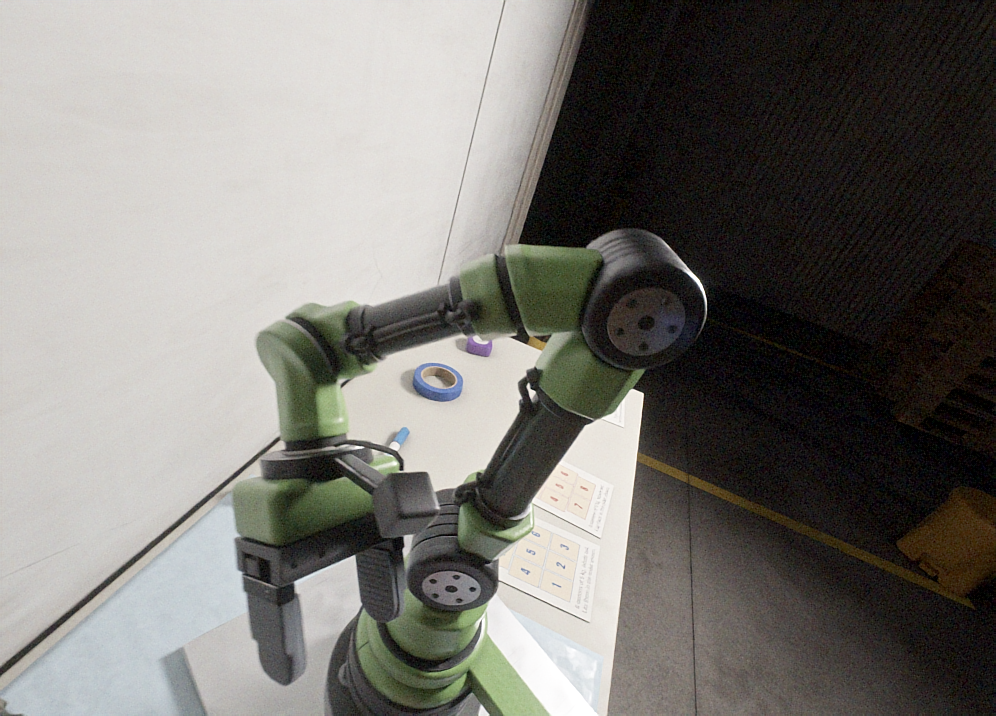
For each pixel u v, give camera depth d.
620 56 4.619
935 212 4.587
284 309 0.736
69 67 0.354
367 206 0.844
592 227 5.742
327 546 0.276
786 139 4.749
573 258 0.257
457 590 0.377
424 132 0.930
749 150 4.886
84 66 0.363
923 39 4.108
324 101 0.629
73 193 0.391
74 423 0.476
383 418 0.957
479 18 0.949
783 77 4.548
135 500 0.598
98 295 0.446
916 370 3.941
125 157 0.418
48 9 0.329
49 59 0.341
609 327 0.253
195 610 0.583
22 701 0.475
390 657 0.424
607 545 0.833
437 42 0.836
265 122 0.550
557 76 1.654
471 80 1.035
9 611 0.492
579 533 0.840
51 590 0.532
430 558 0.362
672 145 5.110
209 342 0.611
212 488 0.745
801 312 5.388
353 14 0.612
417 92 0.843
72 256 0.410
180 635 0.557
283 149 0.595
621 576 0.786
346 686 0.504
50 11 0.331
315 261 0.762
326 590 0.629
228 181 0.535
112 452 0.535
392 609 0.321
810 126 4.633
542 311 0.257
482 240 1.657
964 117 4.231
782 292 5.363
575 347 0.277
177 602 0.586
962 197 4.473
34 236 0.377
